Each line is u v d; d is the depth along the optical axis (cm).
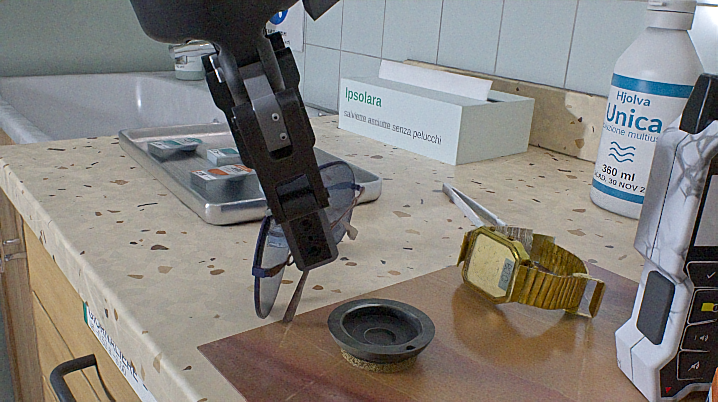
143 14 24.6
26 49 121.0
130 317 31.0
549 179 59.9
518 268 32.6
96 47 129.1
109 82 127.8
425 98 63.8
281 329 30.6
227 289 34.4
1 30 117.4
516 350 30.2
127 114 130.1
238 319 31.5
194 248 39.3
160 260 37.3
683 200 23.6
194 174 52.6
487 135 64.4
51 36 123.1
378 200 50.6
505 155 67.6
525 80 73.3
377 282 36.5
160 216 44.1
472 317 33.0
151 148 59.5
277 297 34.0
